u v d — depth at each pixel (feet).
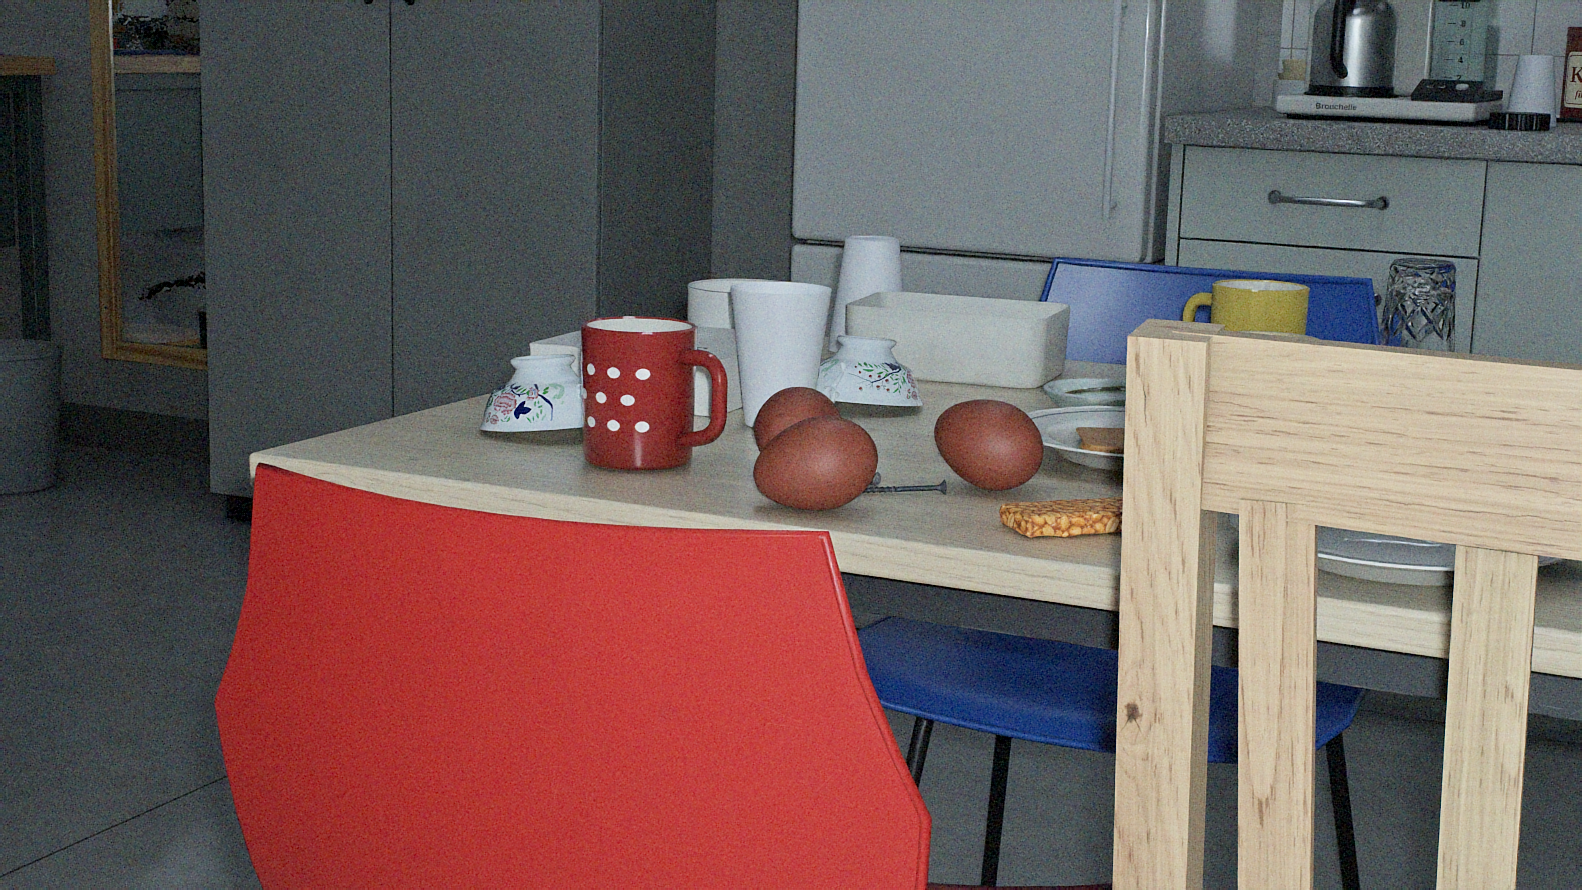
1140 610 3.237
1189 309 6.267
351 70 13.805
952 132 11.536
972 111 11.471
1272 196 10.995
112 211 16.648
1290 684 3.177
